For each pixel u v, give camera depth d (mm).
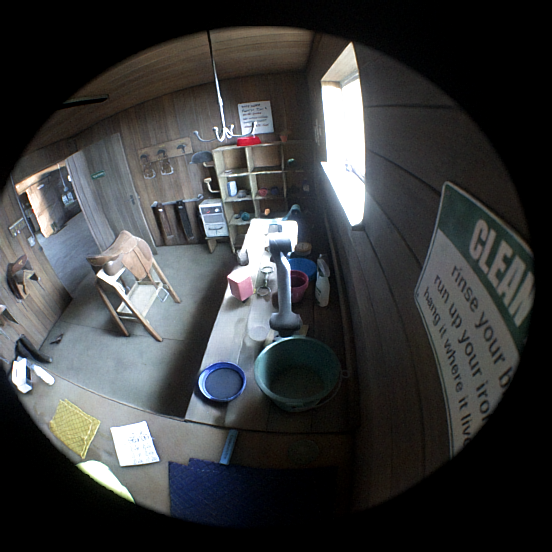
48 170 5242
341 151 1400
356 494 401
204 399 823
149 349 2106
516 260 114
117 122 2292
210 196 3053
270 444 657
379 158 482
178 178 2901
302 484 505
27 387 752
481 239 168
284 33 694
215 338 1067
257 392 835
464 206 191
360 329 784
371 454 424
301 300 1200
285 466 580
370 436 477
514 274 118
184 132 2445
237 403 803
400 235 434
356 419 614
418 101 218
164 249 3625
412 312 377
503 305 133
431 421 230
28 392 754
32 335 2018
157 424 729
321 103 1261
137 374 1874
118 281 3087
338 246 1330
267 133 2398
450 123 168
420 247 343
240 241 3239
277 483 519
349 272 1017
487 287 161
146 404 1627
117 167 2552
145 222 3148
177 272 3074
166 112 2242
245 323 1122
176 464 586
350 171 1278
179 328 2300
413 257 375
